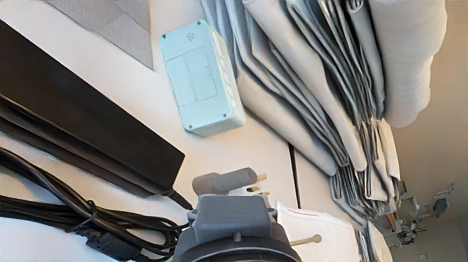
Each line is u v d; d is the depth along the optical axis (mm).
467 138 1533
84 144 135
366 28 316
